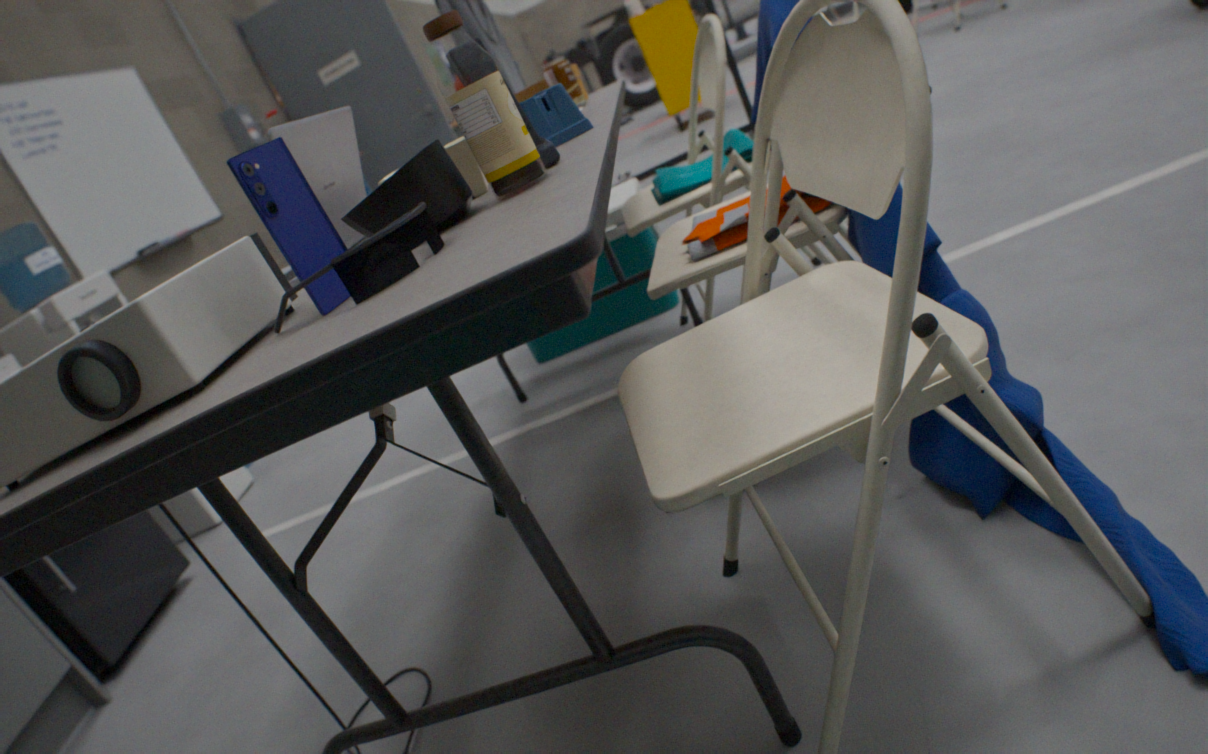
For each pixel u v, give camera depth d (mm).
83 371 618
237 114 4368
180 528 1010
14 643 1643
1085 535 762
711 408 846
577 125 1119
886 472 696
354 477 868
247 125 4435
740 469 715
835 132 823
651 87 8950
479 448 747
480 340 546
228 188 4221
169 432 551
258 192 635
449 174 814
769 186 1174
